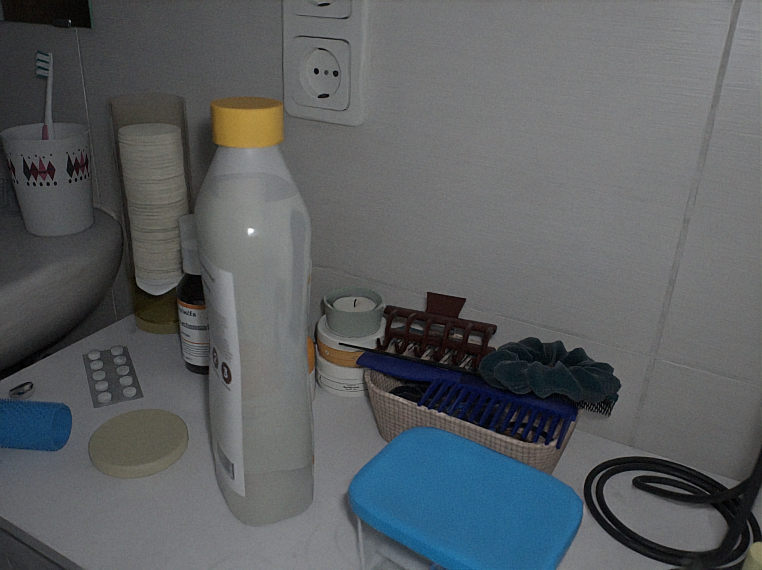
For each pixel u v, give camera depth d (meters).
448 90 0.503
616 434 0.538
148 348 0.627
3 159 0.808
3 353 0.586
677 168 0.444
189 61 0.613
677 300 0.476
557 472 0.492
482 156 0.509
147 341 0.639
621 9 0.426
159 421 0.504
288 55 0.548
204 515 0.438
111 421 0.501
